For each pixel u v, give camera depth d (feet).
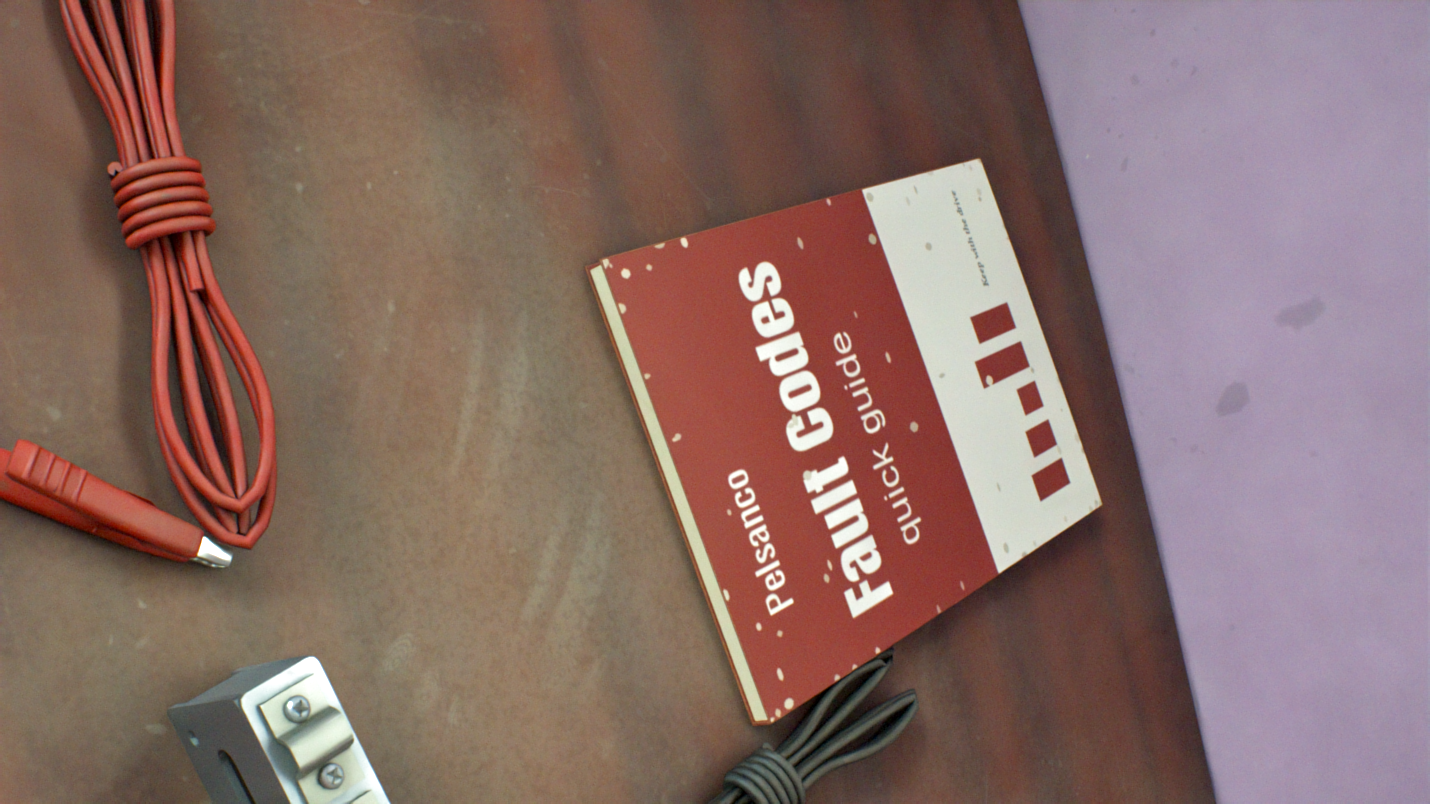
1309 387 1.852
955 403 1.718
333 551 1.171
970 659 1.678
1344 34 1.762
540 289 1.373
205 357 1.104
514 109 1.398
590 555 1.345
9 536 1.000
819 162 1.688
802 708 1.482
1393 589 1.794
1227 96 1.890
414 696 1.191
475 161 1.353
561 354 1.373
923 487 1.644
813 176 1.676
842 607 1.514
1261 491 1.917
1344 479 1.829
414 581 1.215
